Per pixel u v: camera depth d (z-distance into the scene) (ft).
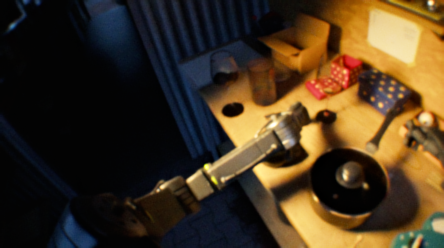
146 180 6.196
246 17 4.641
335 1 2.989
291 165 2.303
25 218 4.150
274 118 1.884
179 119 5.475
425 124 2.138
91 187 6.366
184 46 4.546
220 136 6.369
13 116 4.407
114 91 9.667
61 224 0.668
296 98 2.933
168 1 3.927
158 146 6.968
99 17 19.746
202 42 4.603
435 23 1.468
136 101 8.790
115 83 10.125
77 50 12.618
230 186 5.644
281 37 3.529
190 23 4.328
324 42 3.061
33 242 3.774
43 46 7.488
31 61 5.992
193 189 1.745
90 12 22.743
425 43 2.058
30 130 4.916
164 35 4.270
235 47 4.003
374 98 2.500
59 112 7.680
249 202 5.265
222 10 4.369
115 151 7.180
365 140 2.304
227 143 5.767
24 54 5.699
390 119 1.945
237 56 3.782
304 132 2.546
